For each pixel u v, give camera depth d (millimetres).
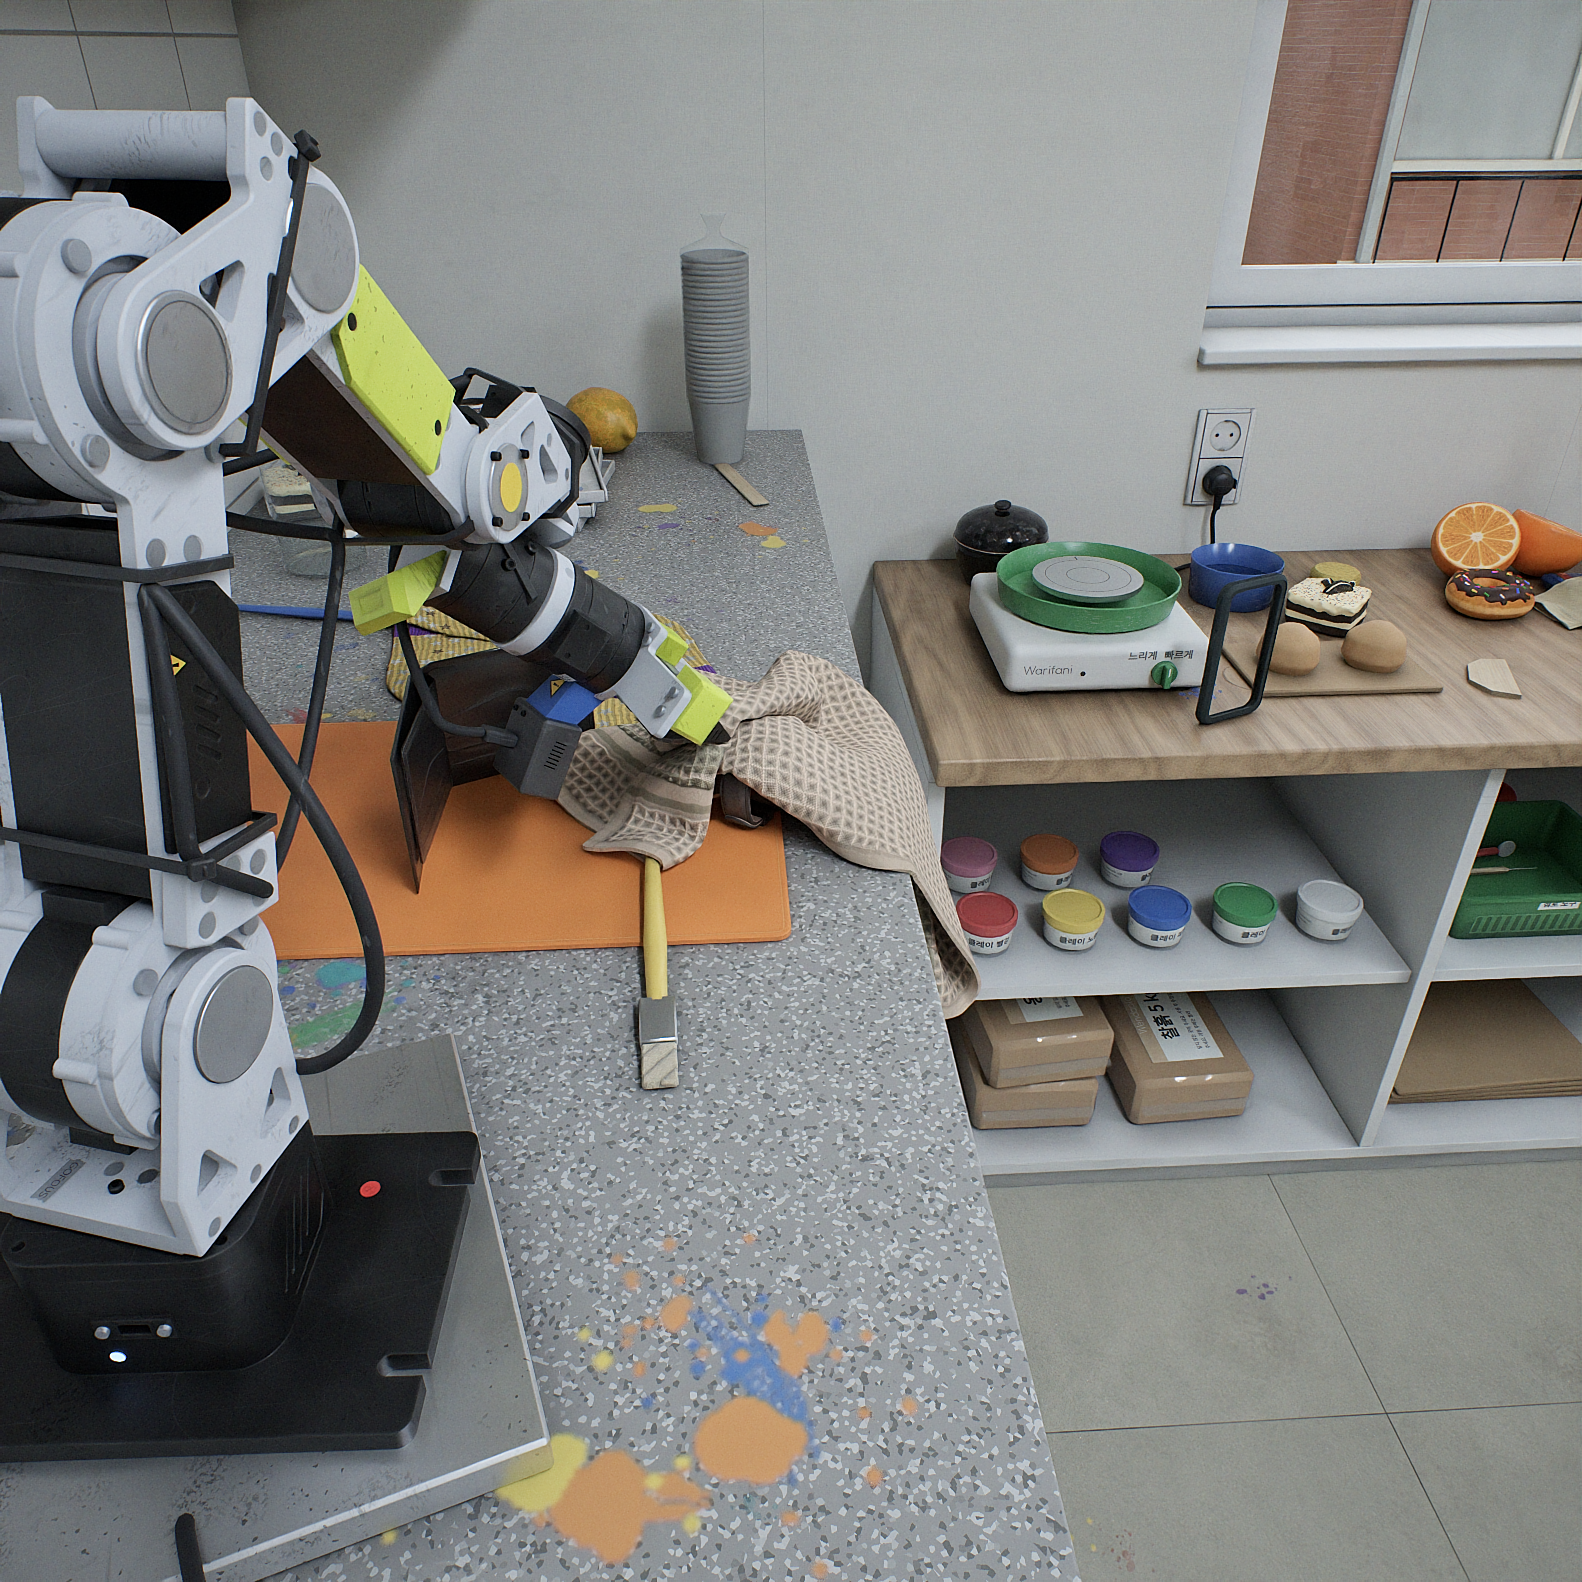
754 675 923
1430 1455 1294
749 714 718
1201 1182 1604
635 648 630
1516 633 1415
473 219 1385
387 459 465
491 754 779
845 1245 485
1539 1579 1189
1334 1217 1556
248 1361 411
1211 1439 1309
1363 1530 1229
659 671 611
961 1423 423
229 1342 404
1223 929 1457
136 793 354
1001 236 1426
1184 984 1410
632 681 625
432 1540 390
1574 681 1309
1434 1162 1621
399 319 436
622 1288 469
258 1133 402
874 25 1308
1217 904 1452
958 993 788
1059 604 1258
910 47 1321
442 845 722
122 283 310
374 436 448
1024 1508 398
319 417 441
